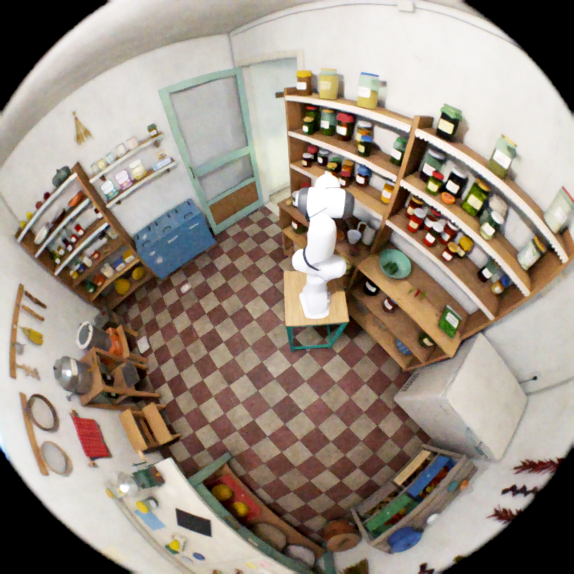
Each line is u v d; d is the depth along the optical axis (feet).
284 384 5.535
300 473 4.012
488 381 2.519
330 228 2.212
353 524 2.483
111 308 6.729
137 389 5.359
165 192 6.441
